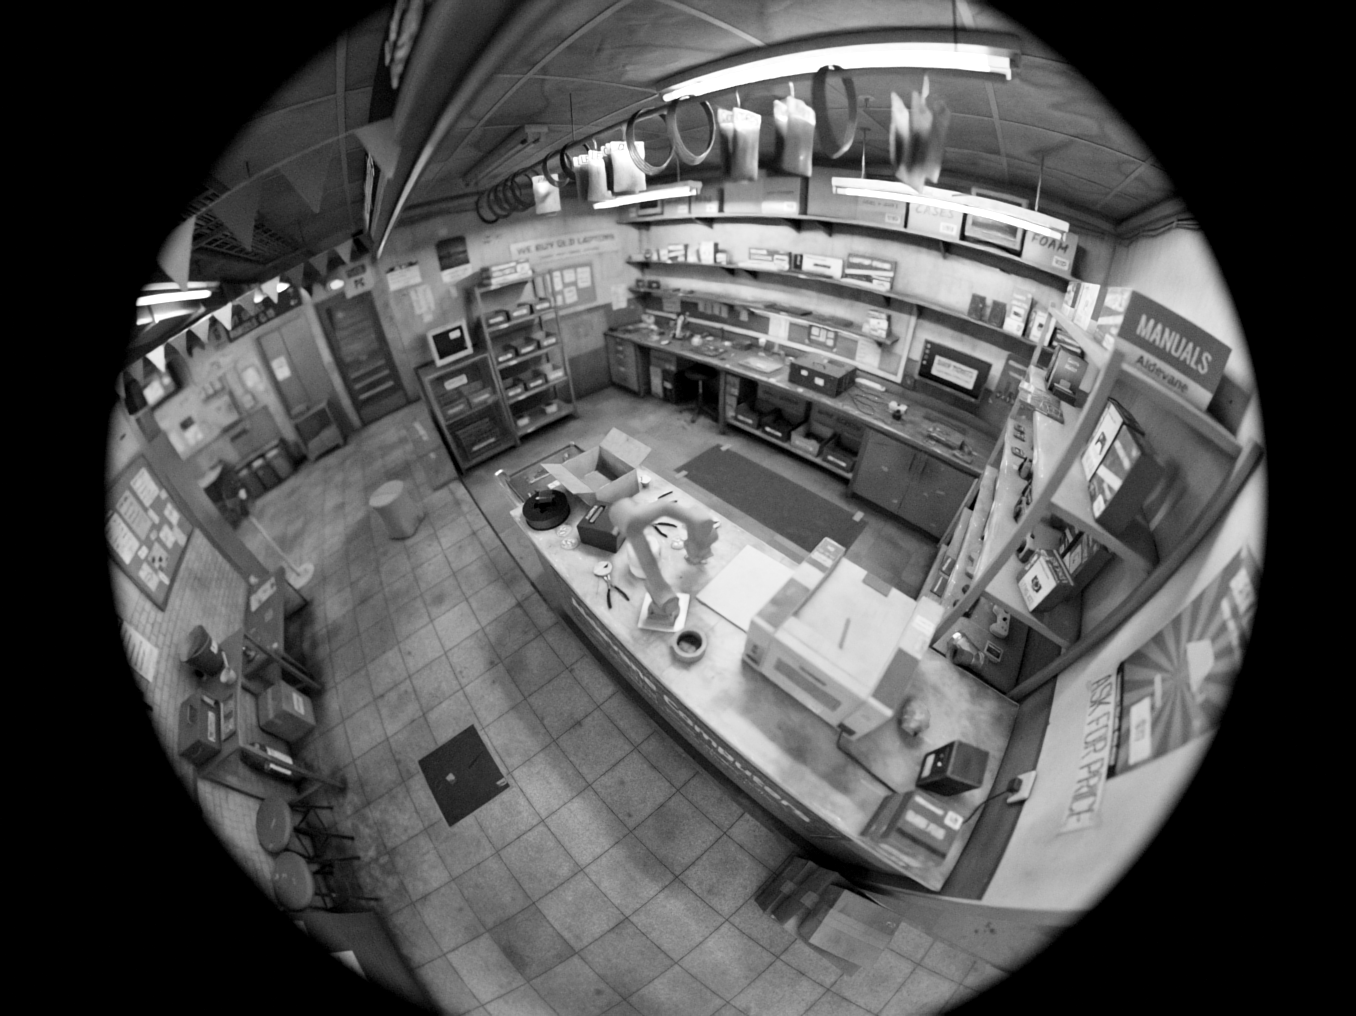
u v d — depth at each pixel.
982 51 0.279
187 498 1.181
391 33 0.183
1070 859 0.217
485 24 0.145
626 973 0.702
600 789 1.386
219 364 2.293
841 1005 0.499
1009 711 0.760
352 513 2.910
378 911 0.674
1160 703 0.247
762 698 0.920
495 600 2.221
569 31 0.450
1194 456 0.355
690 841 1.201
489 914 0.838
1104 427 0.602
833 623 0.872
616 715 1.684
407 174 0.557
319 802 1.009
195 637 0.787
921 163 0.451
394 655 1.840
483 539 2.647
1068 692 0.564
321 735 1.321
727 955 0.773
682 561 1.309
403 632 1.977
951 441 2.111
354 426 4.333
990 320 1.763
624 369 4.321
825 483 3.057
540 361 3.830
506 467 3.376
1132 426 0.488
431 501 3.017
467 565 2.445
